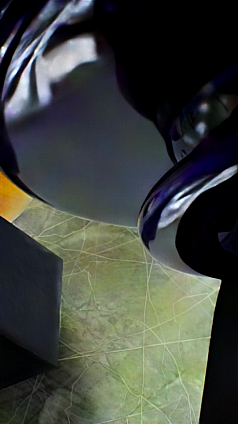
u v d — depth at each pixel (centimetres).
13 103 10.0
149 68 9.6
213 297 31.0
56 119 10.4
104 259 31.2
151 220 10.0
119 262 31.2
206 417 13.9
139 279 31.2
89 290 31.6
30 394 32.9
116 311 31.6
